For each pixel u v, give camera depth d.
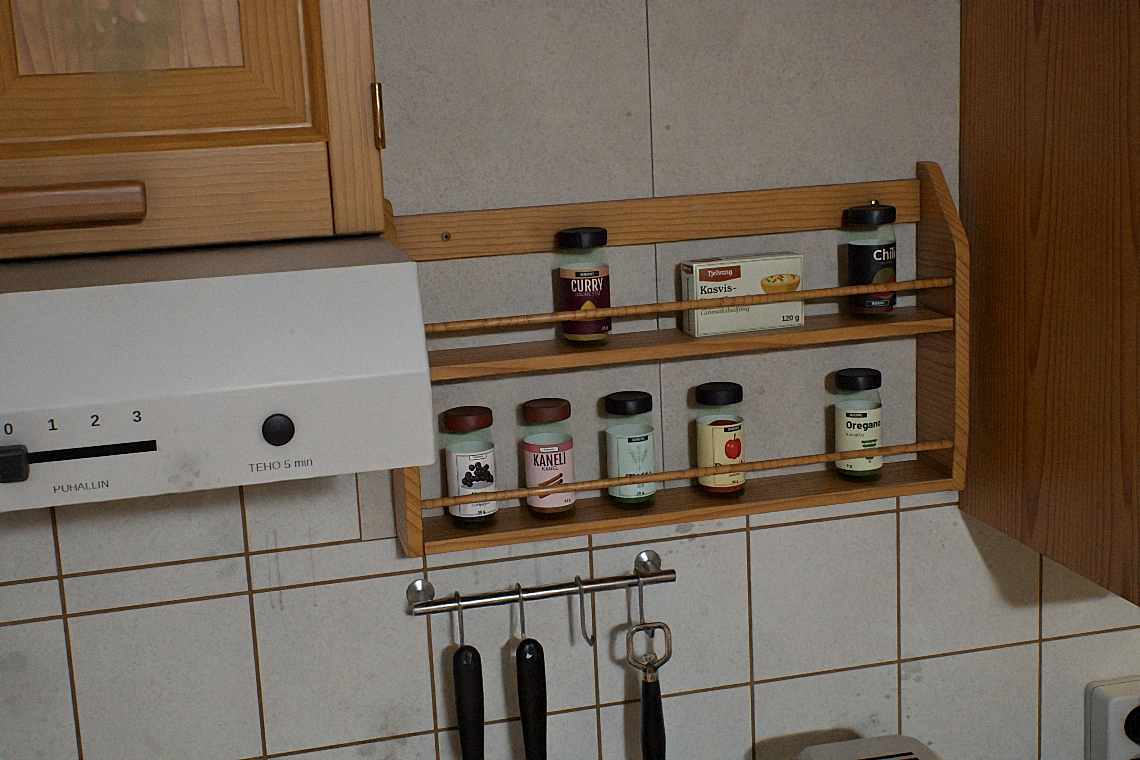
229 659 1.383
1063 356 1.327
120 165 0.977
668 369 1.436
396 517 1.384
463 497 1.332
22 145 0.968
